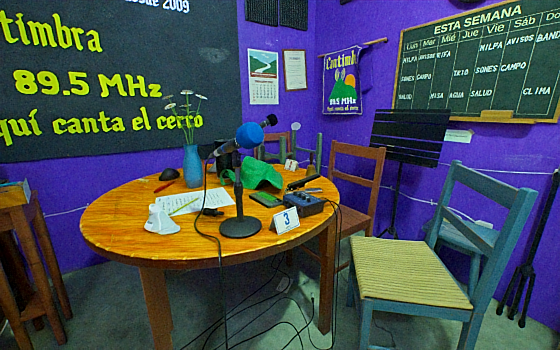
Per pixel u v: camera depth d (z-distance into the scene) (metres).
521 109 1.150
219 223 0.744
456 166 1.007
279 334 1.162
